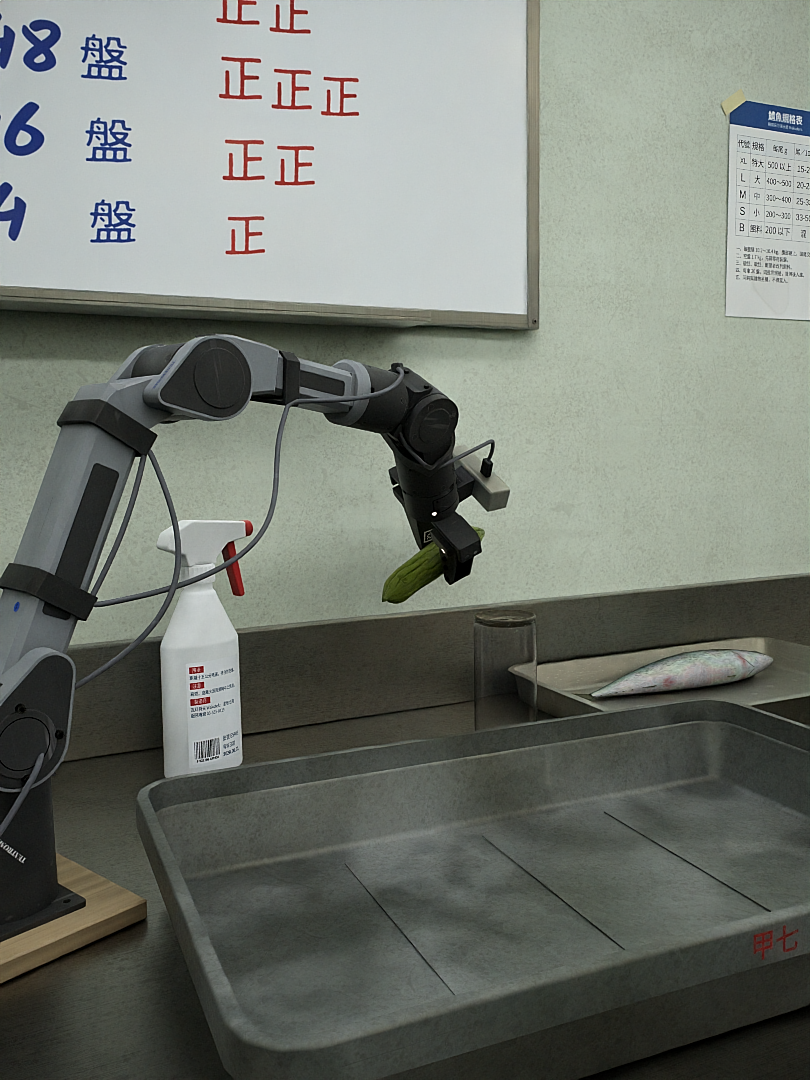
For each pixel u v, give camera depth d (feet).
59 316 3.208
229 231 3.372
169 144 3.263
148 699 3.357
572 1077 1.562
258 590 3.580
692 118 4.272
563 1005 1.457
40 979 1.924
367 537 3.754
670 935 2.039
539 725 2.766
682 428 4.390
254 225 3.409
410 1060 1.358
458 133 3.724
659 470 4.352
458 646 3.880
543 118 3.947
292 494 3.607
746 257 4.465
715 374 4.448
